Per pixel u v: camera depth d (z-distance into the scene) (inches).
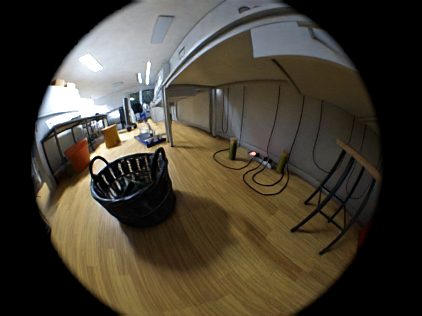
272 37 2.50
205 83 37.17
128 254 8.81
